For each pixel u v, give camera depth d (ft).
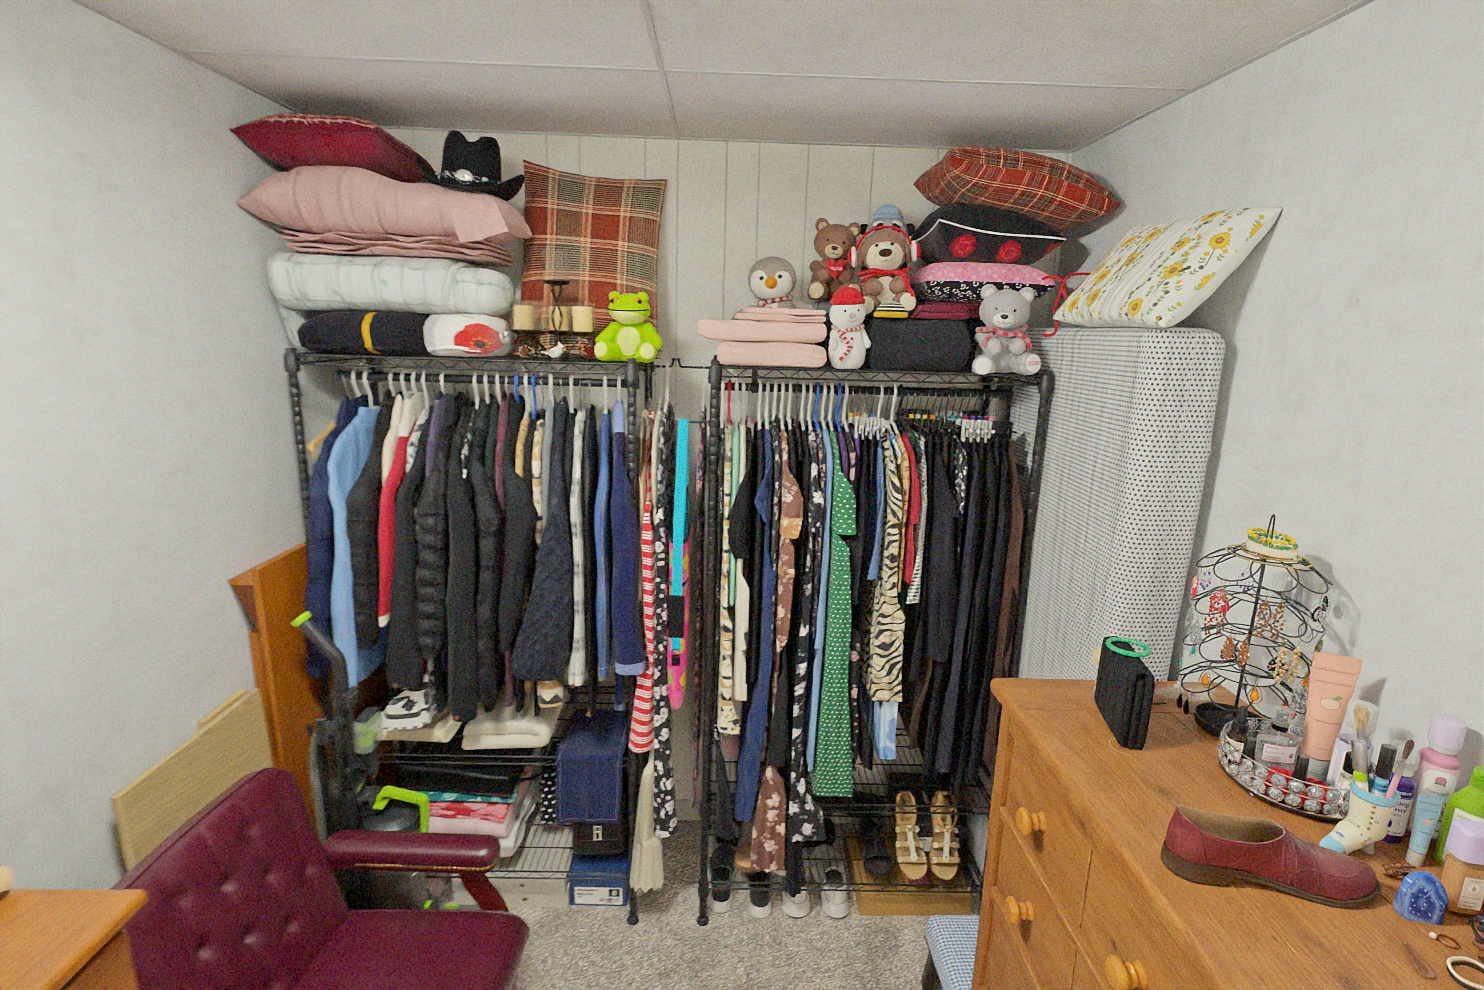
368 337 6.255
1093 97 5.733
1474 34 3.454
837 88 5.690
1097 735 4.281
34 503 4.332
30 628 4.328
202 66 5.615
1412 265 3.728
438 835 5.776
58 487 4.485
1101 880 3.703
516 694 7.025
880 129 6.798
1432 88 3.651
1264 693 4.653
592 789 7.068
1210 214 4.941
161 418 5.286
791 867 7.251
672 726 8.793
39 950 3.028
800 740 6.952
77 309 4.586
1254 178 4.858
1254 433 4.795
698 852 8.483
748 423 6.885
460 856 5.614
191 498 5.603
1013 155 6.293
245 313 6.177
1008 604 6.689
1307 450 4.360
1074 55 4.896
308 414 7.146
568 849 7.971
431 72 5.611
